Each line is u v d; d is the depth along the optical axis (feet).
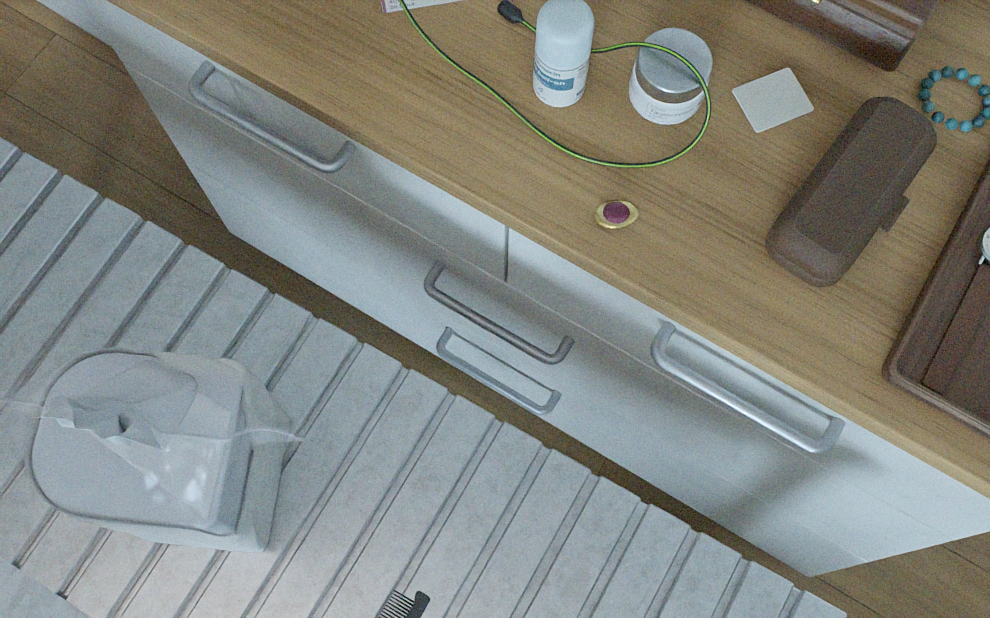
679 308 2.613
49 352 2.869
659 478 4.506
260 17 2.886
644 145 2.761
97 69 5.838
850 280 2.638
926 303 2.545
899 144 2.578
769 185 2.724
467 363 4.228
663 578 2.678
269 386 2.880
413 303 4.265
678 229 2.682
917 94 2.813
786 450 3.240
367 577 2.676
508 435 2.797
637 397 3.643
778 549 4.413
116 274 2.944
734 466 3.710
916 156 2.573
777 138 2.769
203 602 2.655
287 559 2.728
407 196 3.168
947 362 2.537
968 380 2.534
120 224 2.993
